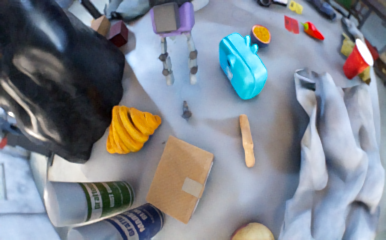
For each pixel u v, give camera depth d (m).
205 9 0.409
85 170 0.330
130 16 0.448
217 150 0.282
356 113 0.182
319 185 0.163
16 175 0.965
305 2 0.357
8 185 0.663
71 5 3.803
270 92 0.293
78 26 0.216
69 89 0.219
